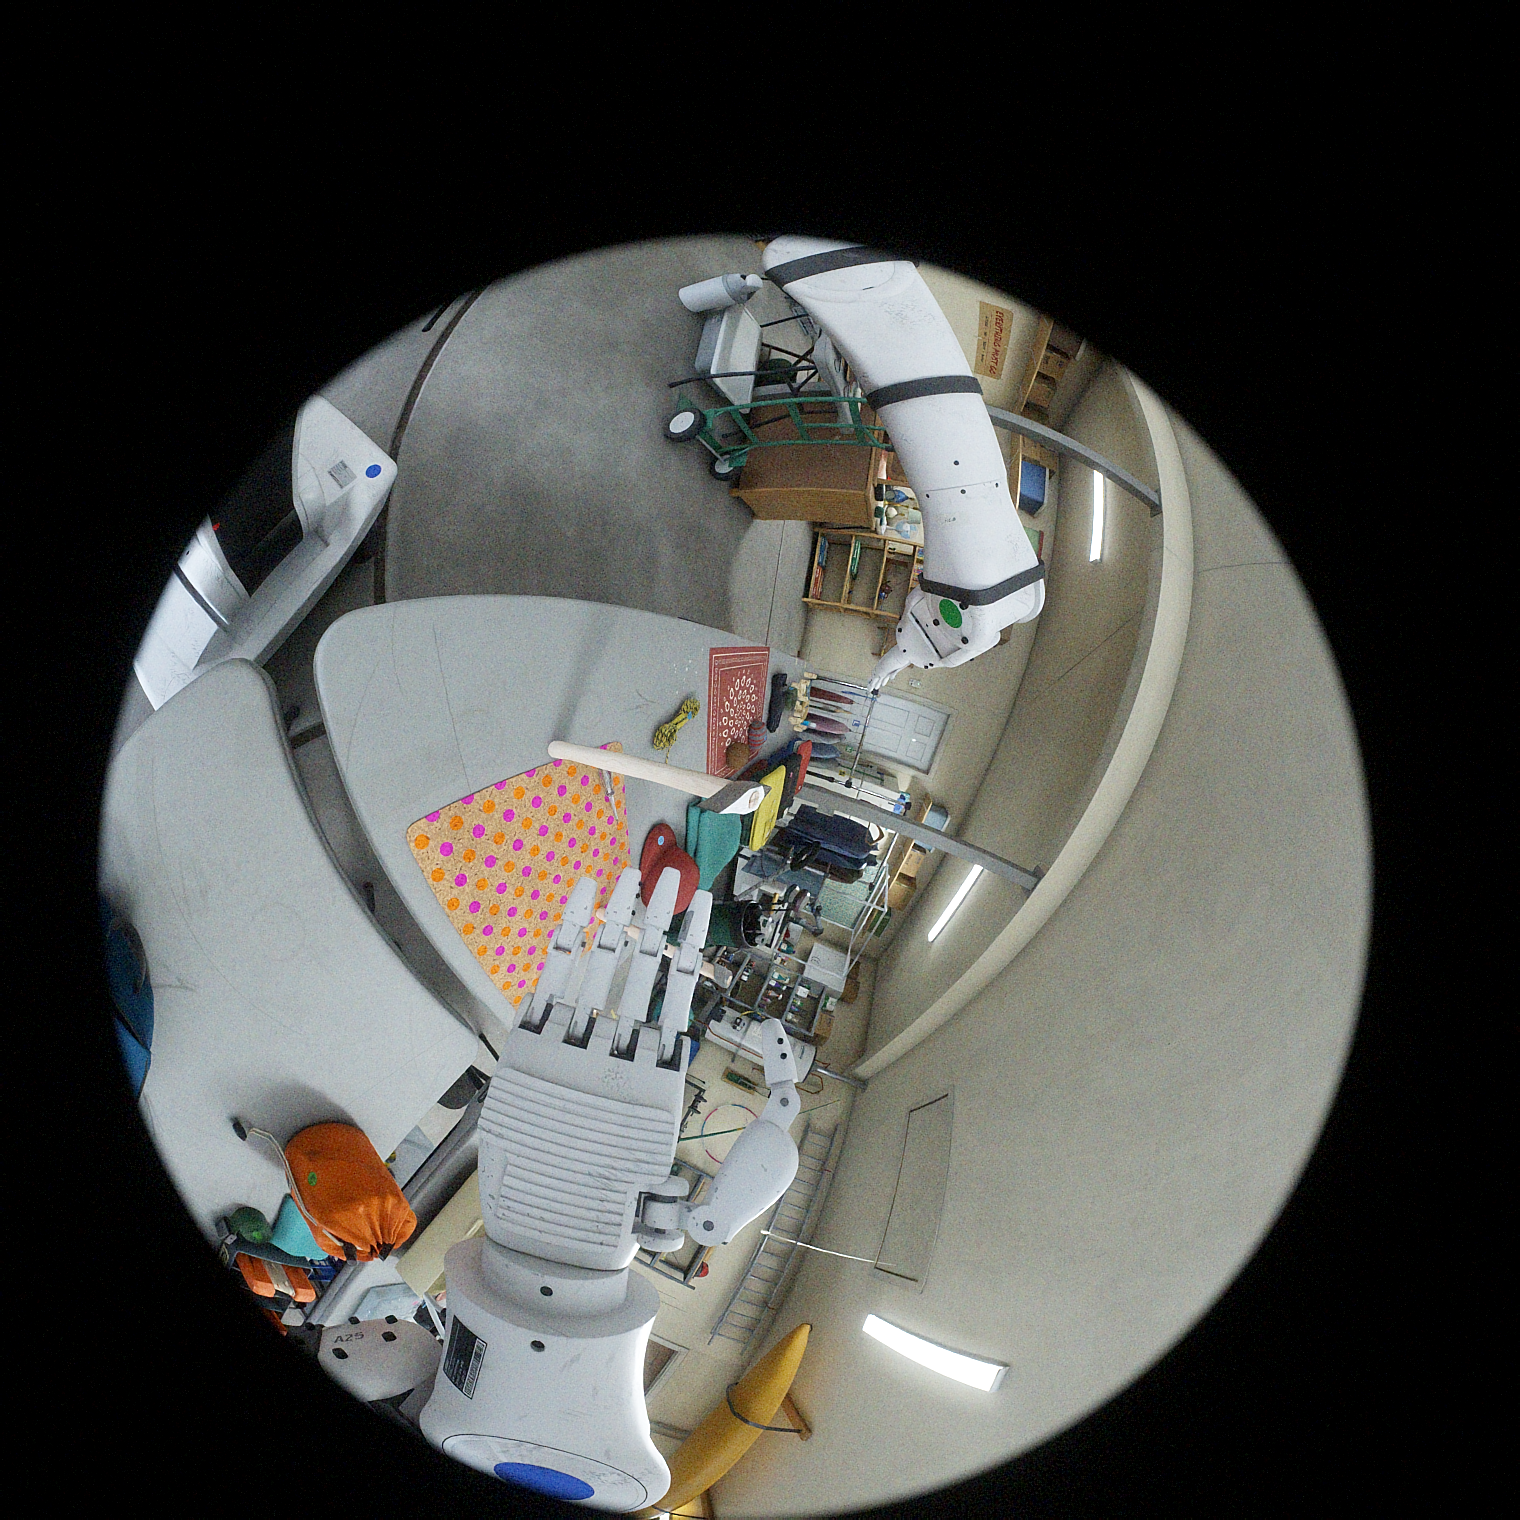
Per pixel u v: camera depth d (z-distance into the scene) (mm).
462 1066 330
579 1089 89
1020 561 105
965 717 2810
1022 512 1059
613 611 328
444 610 151
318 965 130
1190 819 435
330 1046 134
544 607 242
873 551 2190
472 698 226
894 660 337
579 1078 93
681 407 412
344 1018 156
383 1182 110
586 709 376
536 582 628
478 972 343
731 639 627
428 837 234
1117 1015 674
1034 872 1435
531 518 461
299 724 224
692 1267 1507
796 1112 90
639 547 861
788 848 2389
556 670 303
